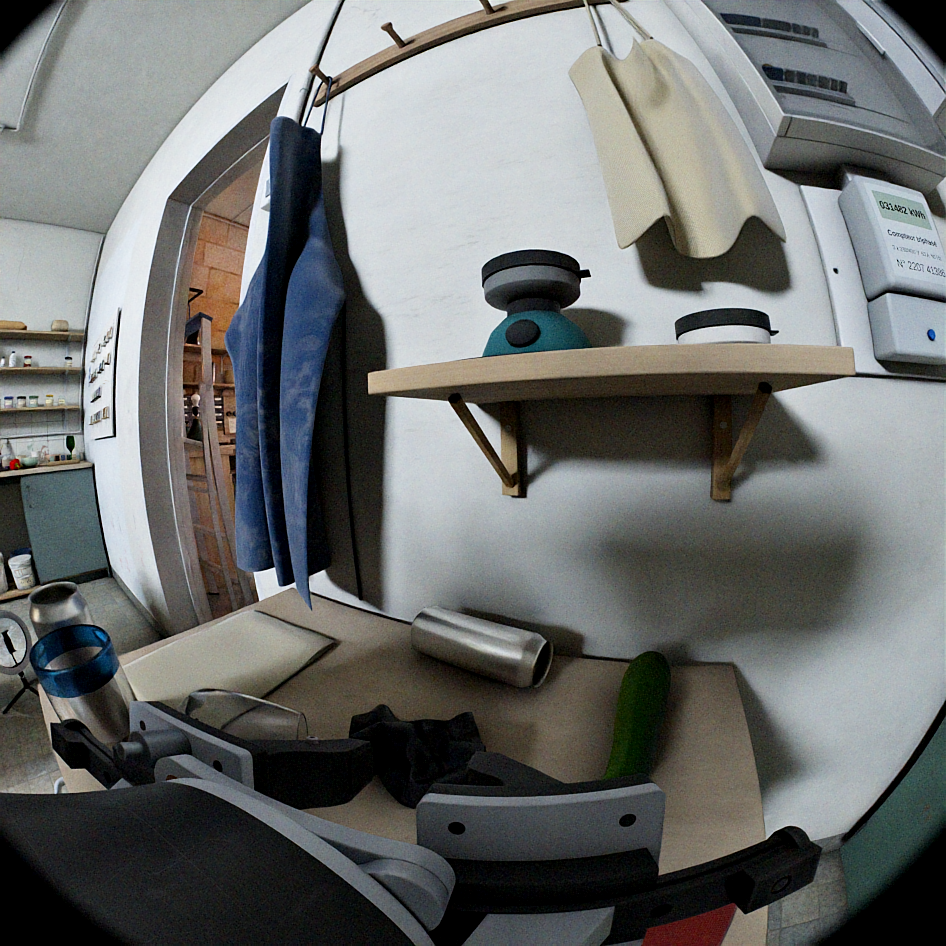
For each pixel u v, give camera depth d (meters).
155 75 0.686
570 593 0.424
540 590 0.440
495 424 0.450
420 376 0.256
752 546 0.328
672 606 0.370
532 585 0.444
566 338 0.289
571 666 0.383
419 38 0.425
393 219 0.494
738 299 0.316
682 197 0.307
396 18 0.466
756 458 0.323
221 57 0.783
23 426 1.399
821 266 0.260
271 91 0.667
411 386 0.260
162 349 1.134
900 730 0.172
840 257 0.237
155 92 0.796
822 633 0.279
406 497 0.514
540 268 0.282
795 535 0.303
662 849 0.122
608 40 0.309
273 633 0.433
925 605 0.196
